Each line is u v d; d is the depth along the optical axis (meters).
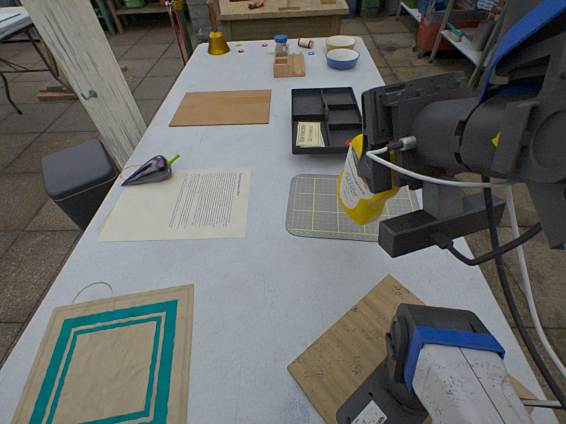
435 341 0.242
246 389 0.373
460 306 0.432
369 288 0.459
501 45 0.164
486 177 0.226
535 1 0.150
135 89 2.716
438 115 0.221
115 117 0.776
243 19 1.558
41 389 0.384
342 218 0.557
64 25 0.610
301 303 0.448
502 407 0.191
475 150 0.188
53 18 0.601
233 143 0.752
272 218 0.570
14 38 3.821
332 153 0.634
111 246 0.542
